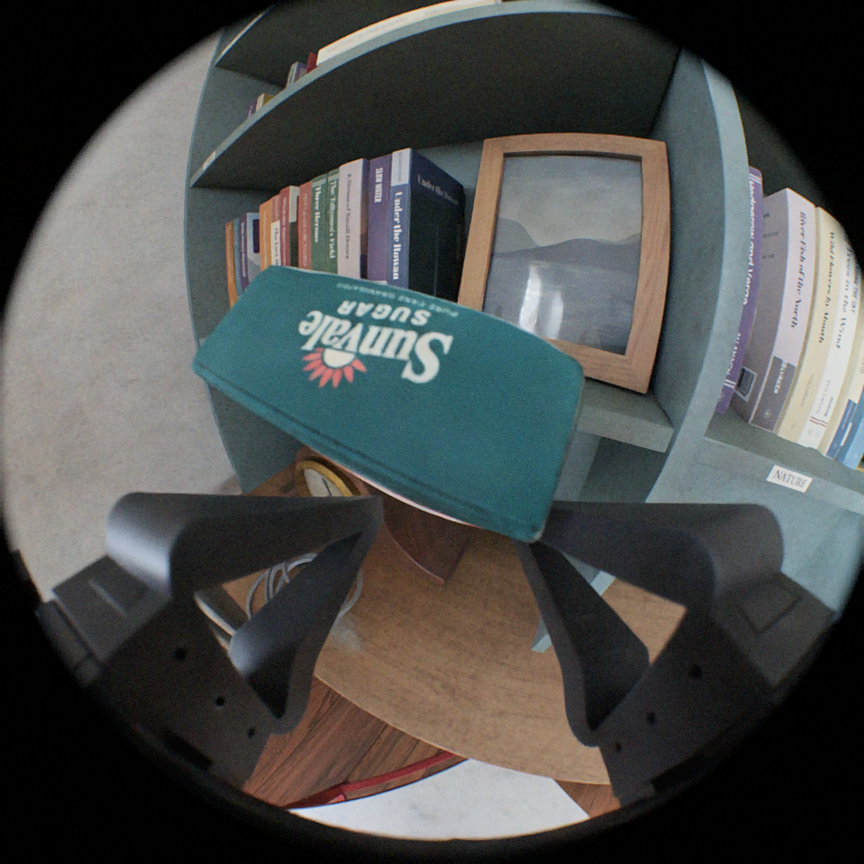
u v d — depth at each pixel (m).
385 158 0.196
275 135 0.185
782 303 0.091
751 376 0.139
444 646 0.300
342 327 0.053
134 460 0.365
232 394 0.051
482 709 0.218
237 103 0.196
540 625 0.306
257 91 0.207
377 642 0.299
